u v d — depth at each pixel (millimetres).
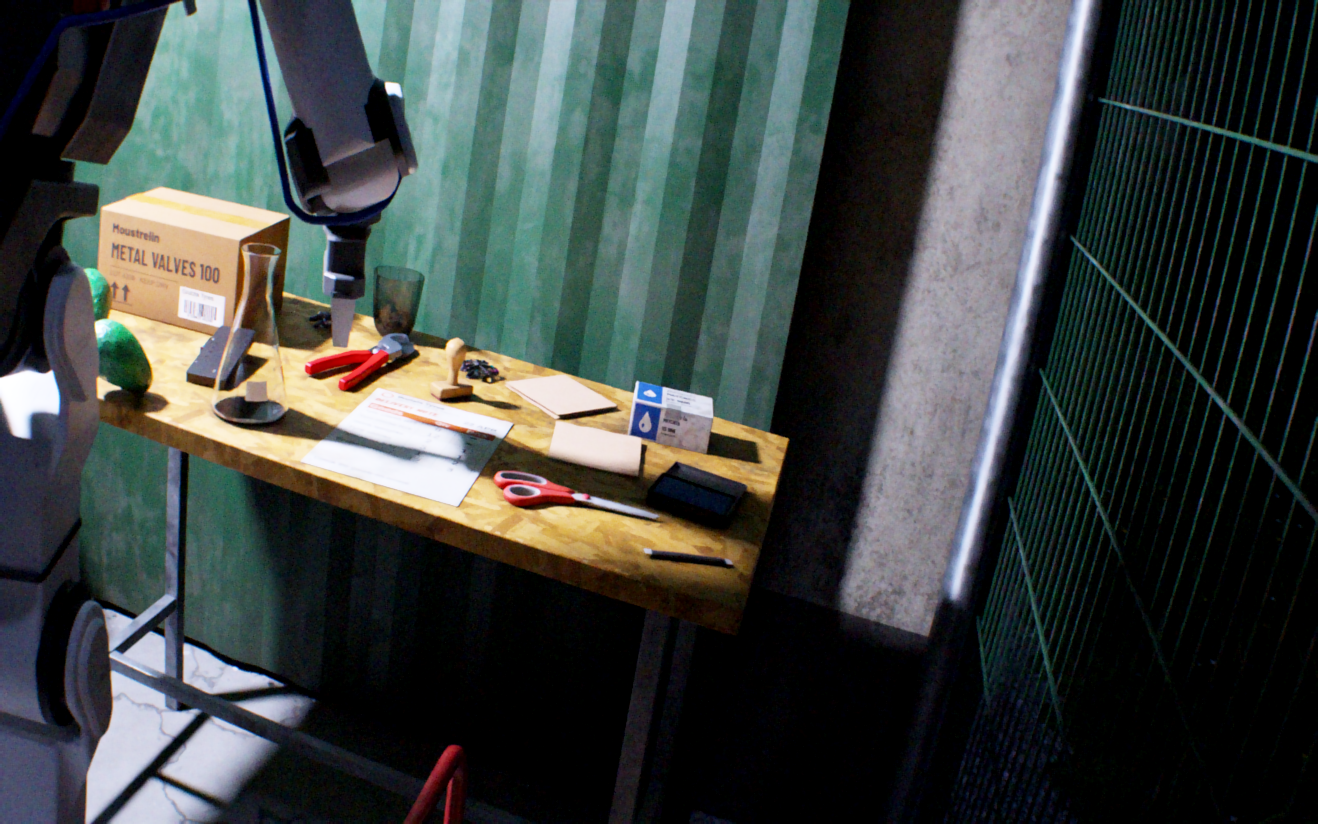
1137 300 9169
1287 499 5102
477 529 1353
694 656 2129
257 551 2288
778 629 2181
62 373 1037
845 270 2003
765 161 1908
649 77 1917
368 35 1986
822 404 2066
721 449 1761
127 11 904
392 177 1189
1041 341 1875
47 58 866
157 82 2102
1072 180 1800
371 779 1826
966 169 1920
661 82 1912
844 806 2239
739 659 2211
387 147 1162
